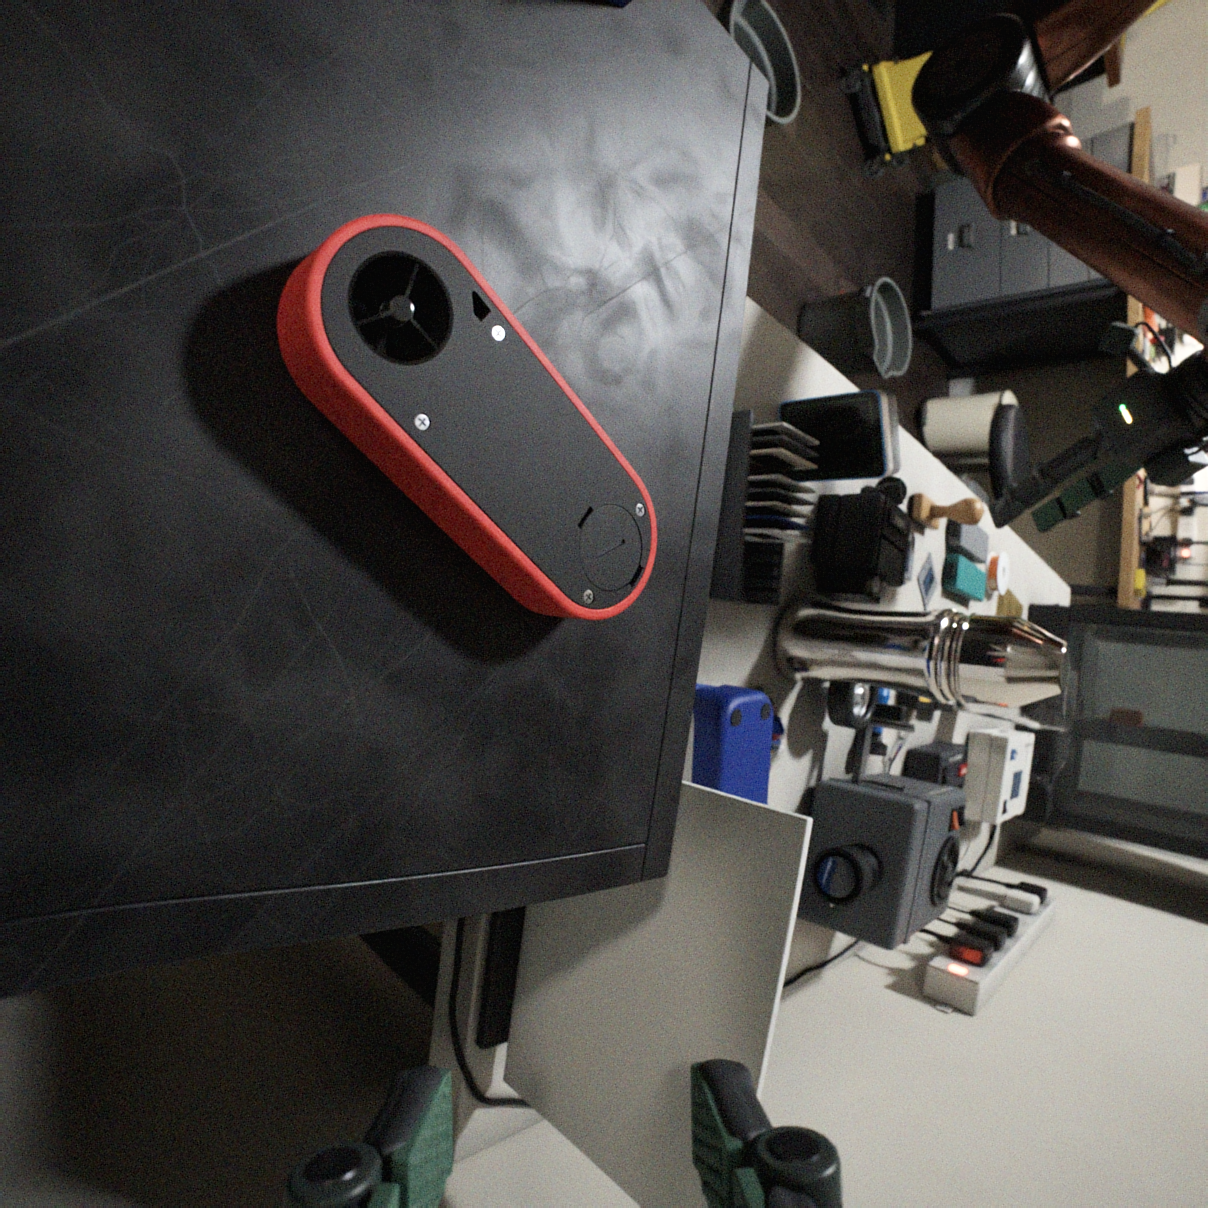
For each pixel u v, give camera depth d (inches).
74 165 4.30
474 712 7.14
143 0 4.53
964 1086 18.83
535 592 6.91
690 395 9.38
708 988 10.86
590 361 8.04
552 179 7.44
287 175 5.35
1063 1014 23.94
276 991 19.05
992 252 94.10
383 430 5.46
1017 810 38.54
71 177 4.29
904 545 23.03
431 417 5.72
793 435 18.21
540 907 14.03
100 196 4.41
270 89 5.17
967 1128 16.93
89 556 4.54
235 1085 14.80
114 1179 12.13
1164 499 92.51
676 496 9.27
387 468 6.07
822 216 83.39
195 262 4.91
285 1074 15.51
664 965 11.57
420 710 6.68
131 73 4.49
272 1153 13.11
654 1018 11.51
